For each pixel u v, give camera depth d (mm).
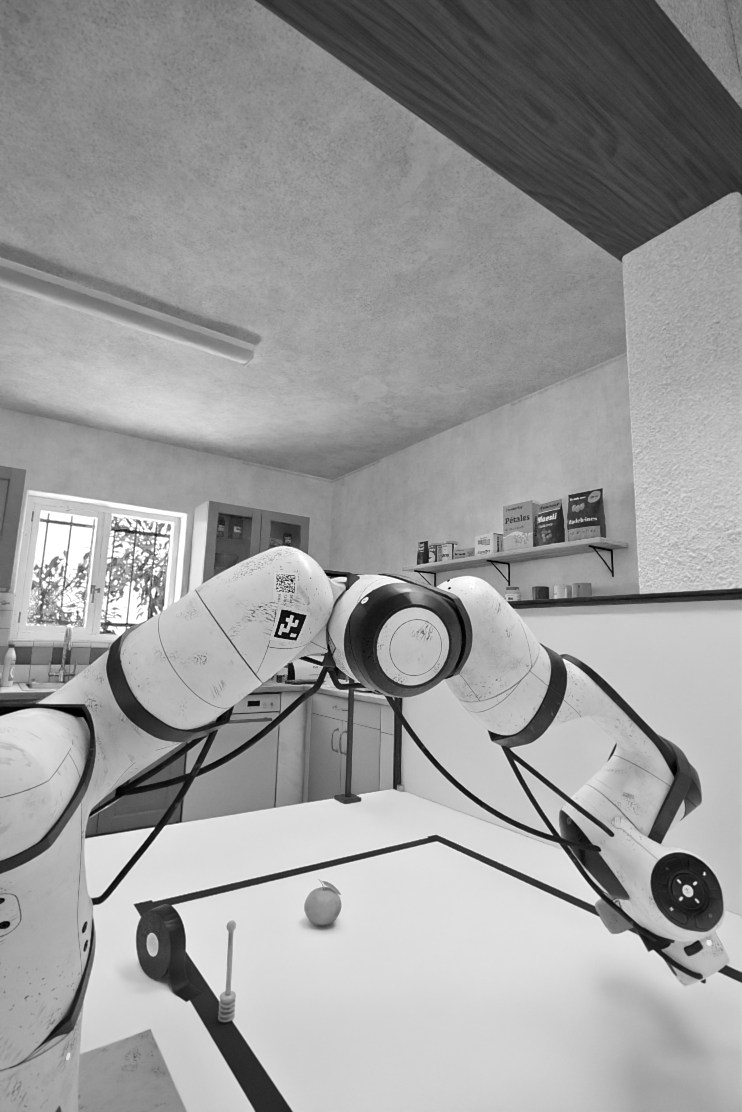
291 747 3705
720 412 1302
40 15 1271
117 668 468
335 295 2270
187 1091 577
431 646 473
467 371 2870
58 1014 427
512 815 1424
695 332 1373
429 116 1165
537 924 944
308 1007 714
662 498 1392
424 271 2108
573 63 1051
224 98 1454
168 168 1676
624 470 2578
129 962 802
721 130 1269
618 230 1468
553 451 2927
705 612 1103
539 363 2769
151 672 458
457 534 3462
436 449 3730
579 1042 664
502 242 1946
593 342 2566
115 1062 593
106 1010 698
